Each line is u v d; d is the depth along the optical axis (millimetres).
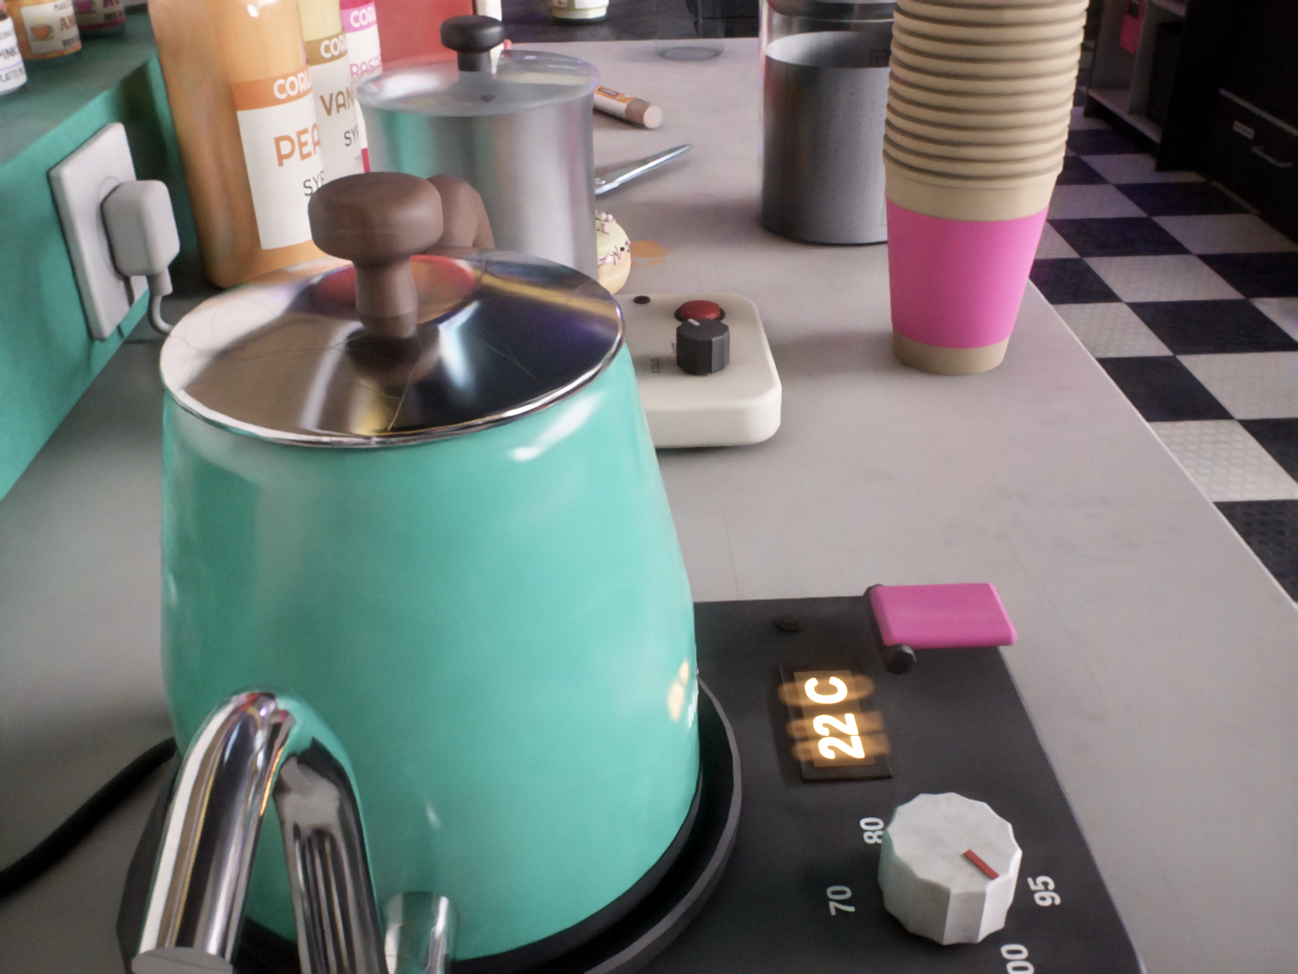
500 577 241
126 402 584
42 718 395
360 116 834
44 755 381
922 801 302
